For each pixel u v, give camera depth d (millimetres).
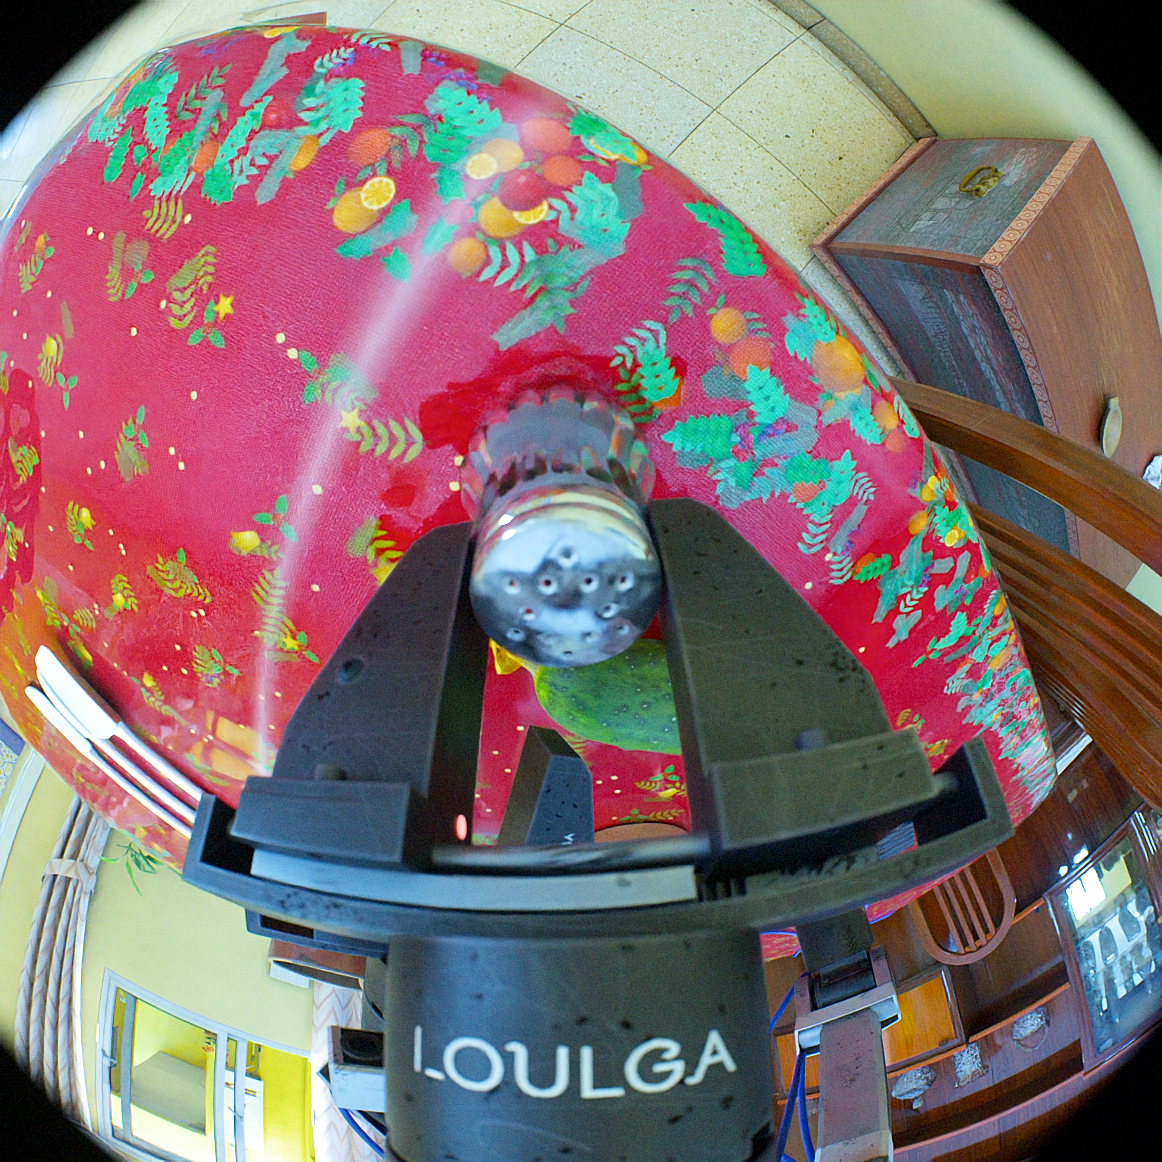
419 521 180
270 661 218
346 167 100
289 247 113
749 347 147
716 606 93
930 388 271
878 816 55
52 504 147
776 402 159
